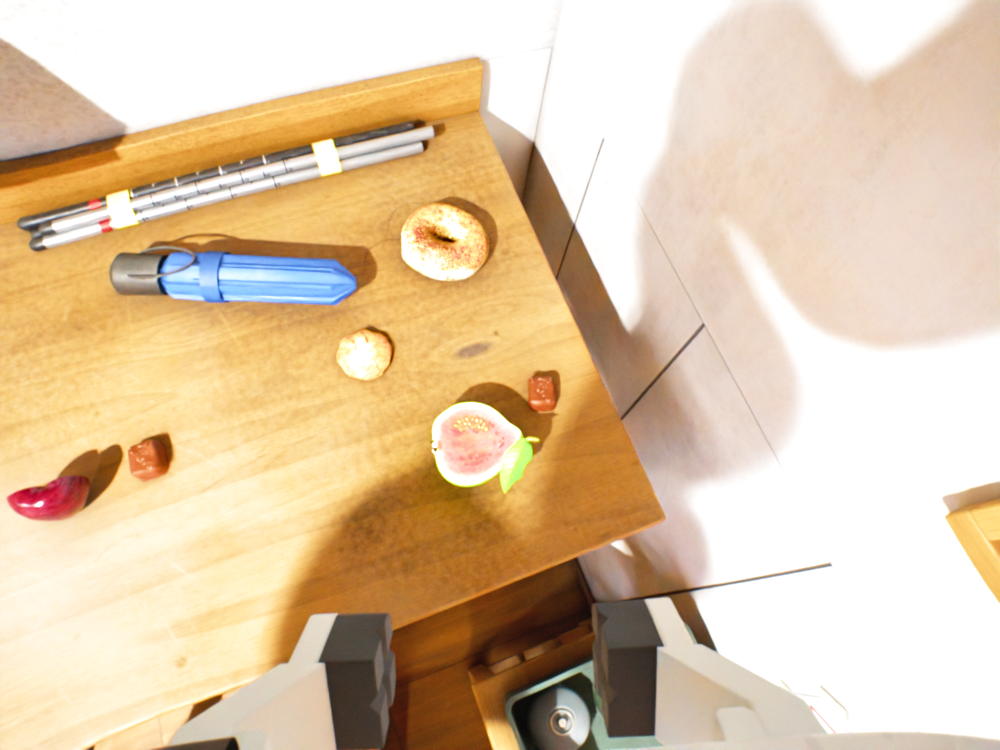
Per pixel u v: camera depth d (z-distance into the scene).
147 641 0.540
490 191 0.761
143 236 0.695
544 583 1.449
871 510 0.494
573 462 0.639
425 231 0.692
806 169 0.455
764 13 0.444
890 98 0.371
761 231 0.523
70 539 0.566
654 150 0.639
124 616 0.546
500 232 0.740
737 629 0.781
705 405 0.694
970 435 0.387
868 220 0.416
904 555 0.471
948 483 0.414
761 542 0.668
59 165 0.644
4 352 0.629
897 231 0.396
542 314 0.702
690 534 0.831
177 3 0.563
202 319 0.663
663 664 0.104
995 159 0.325
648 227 0.696
